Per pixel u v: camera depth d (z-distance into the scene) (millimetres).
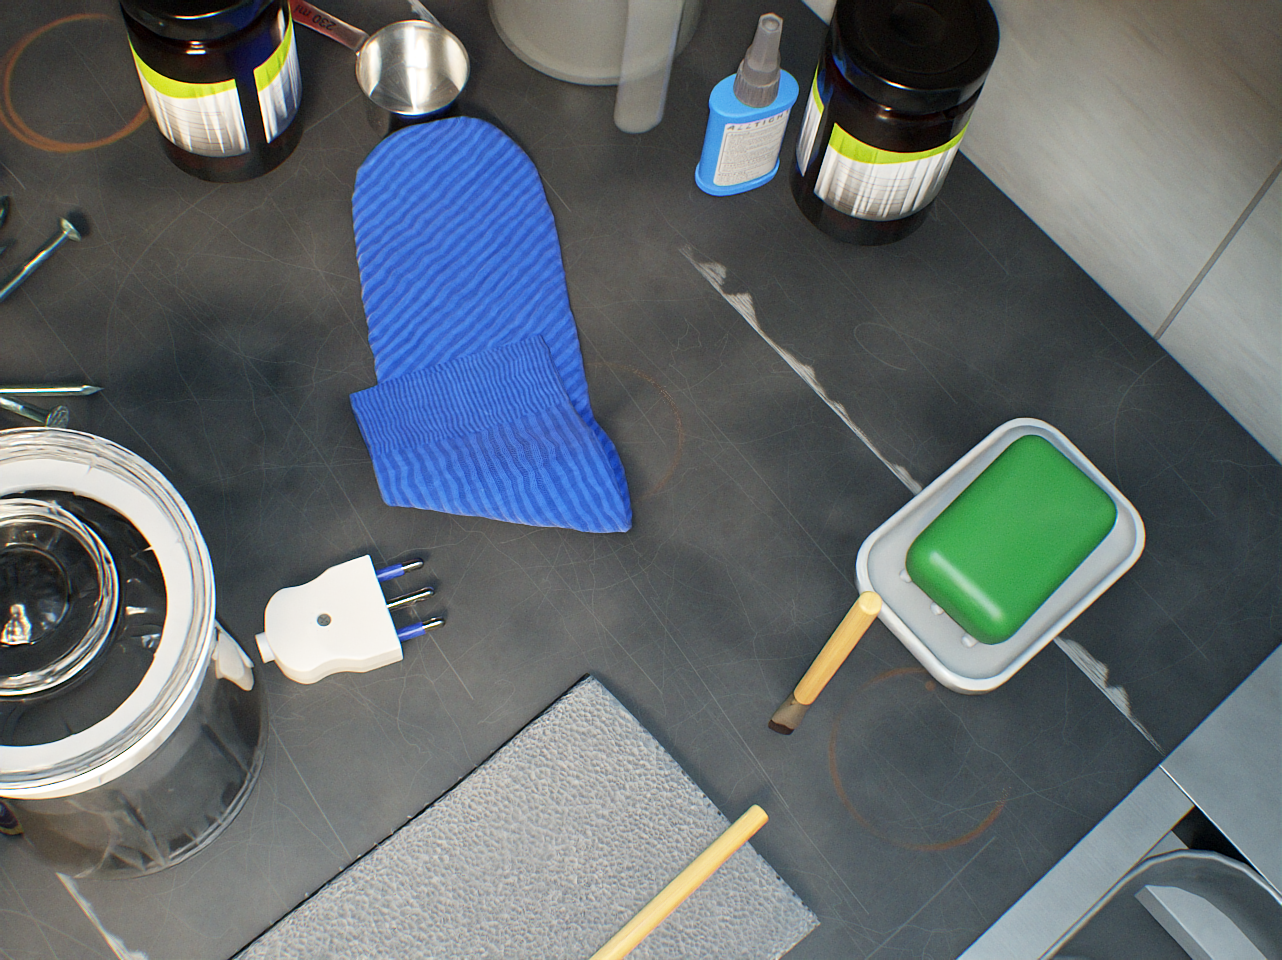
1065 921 677
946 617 718
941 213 797
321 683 692
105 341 741
